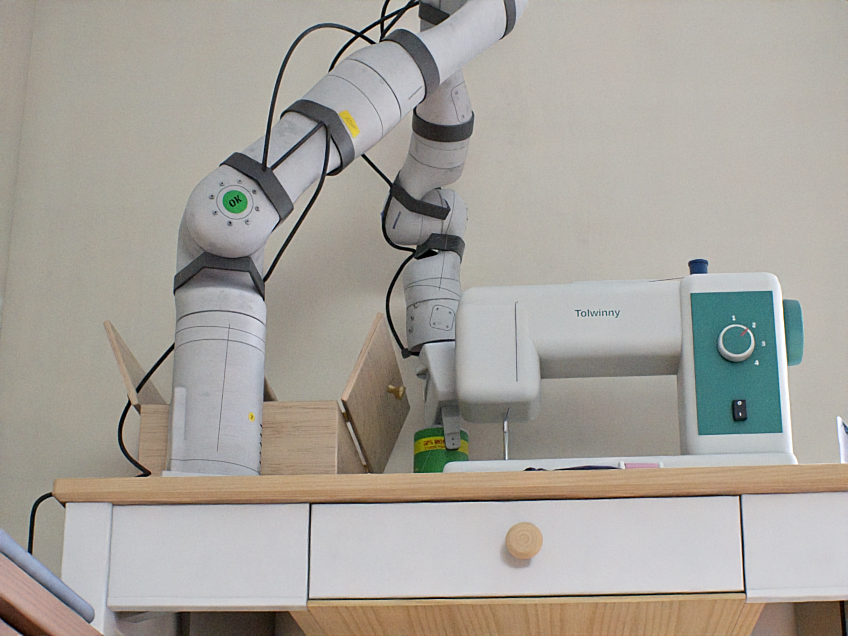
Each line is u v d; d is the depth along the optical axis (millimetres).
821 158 2348
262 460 1826
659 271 2308
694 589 1602
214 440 1713
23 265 2387
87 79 2486
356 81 1882
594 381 2260
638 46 2433
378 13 2486
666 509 1632
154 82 2475
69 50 2507
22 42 2471
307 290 2339
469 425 2252
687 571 1609
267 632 2085
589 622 1690
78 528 1665
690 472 1624
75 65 2497
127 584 1650
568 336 1936
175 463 1711
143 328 2338
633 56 2428
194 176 2415
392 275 2337
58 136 2456
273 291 2342
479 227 2352
